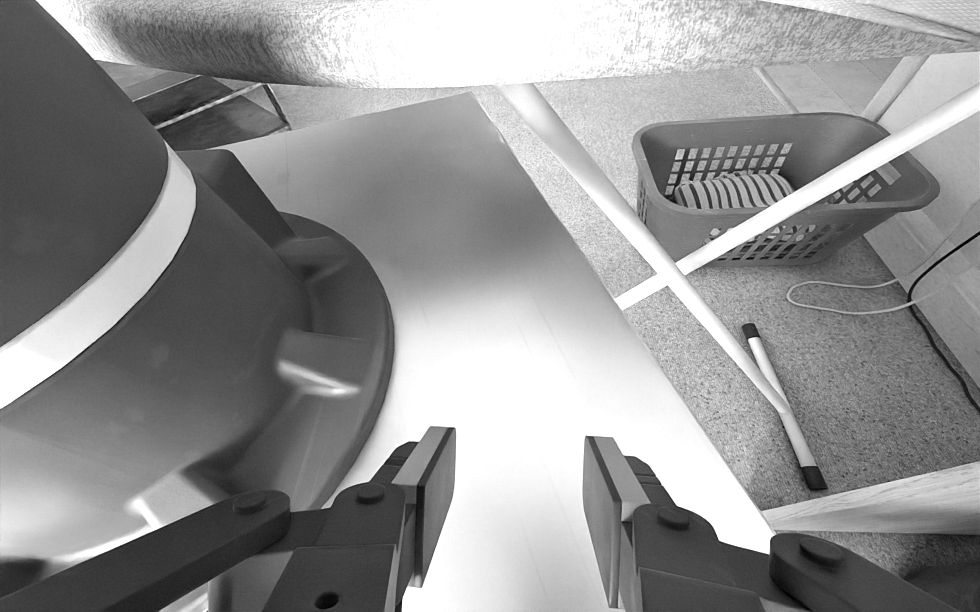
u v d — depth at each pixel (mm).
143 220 103
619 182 1372
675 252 1064
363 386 159
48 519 111
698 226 949
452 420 158
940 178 952
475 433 154
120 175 98
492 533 134
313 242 202
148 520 123
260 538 65
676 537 64
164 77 1181
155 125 1237
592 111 1652
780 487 787
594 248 1202
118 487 117
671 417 152
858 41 125
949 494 381
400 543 65
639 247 426
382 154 273
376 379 161
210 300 122
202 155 160
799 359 941
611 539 77
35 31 87
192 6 145
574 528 133
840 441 828
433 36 128
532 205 229
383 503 72
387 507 71
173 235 112
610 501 79
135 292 102
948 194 936
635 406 155
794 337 975
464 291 196
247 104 1605
